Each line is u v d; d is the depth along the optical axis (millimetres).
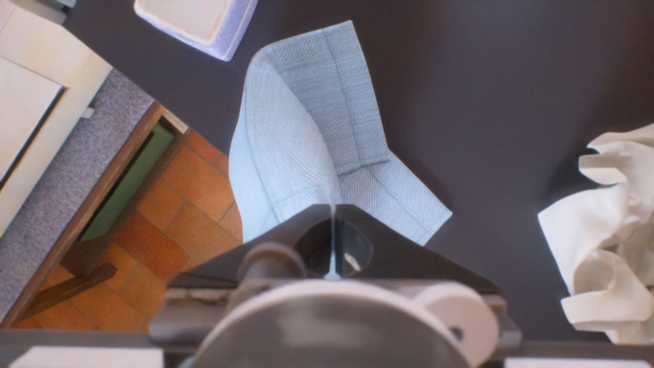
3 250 827
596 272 240
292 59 269
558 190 265
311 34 266
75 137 788
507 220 270
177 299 84
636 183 235
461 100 267
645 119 255
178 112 289
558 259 249
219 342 53
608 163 247
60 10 289
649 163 229
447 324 61
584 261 242
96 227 1055
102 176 794
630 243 262
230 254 106
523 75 261
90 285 1177
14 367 70
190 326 76
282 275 74
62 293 1054
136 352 75
